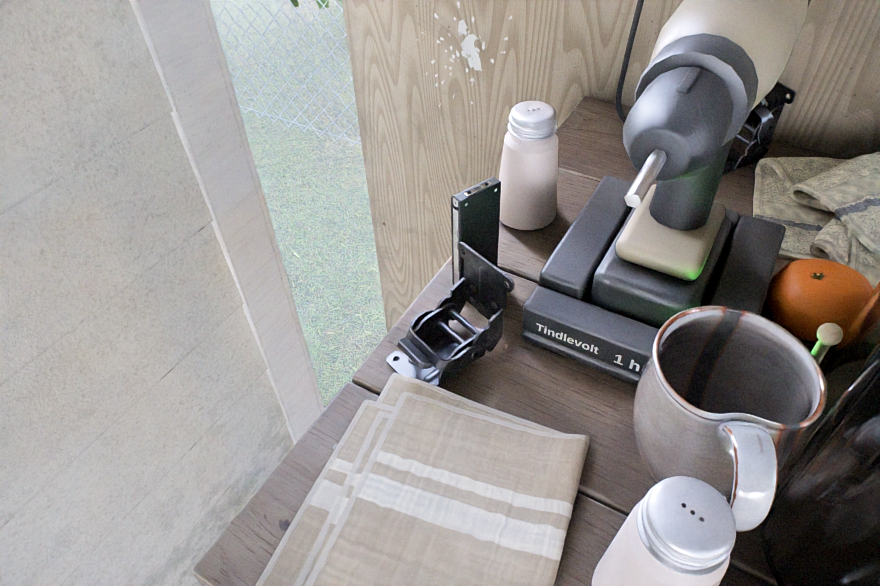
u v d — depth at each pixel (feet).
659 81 0.938
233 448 3.293
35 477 2.261
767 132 1.997
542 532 1.207
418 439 1.372
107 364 2.382
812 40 1.964
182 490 3.045
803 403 1.110
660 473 1.177
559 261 1.547
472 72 2.674
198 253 2.607
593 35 2.307
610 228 1.629
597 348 1.453
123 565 2.853
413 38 2.717
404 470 1.321
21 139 1.822
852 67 1.956
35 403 2.171
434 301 1.693
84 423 2.373
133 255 2.305
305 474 1.341
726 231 1.556
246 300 2.931
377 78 2.962
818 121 2.104
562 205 1.967
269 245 2.941
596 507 1.272
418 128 3.031
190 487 3.090
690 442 1.055
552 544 1.188
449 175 3.124
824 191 1.823
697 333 1.219
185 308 2.637
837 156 2.117
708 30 0.989
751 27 0.997
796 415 1.136
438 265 3.619
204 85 2.299
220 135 2.448
